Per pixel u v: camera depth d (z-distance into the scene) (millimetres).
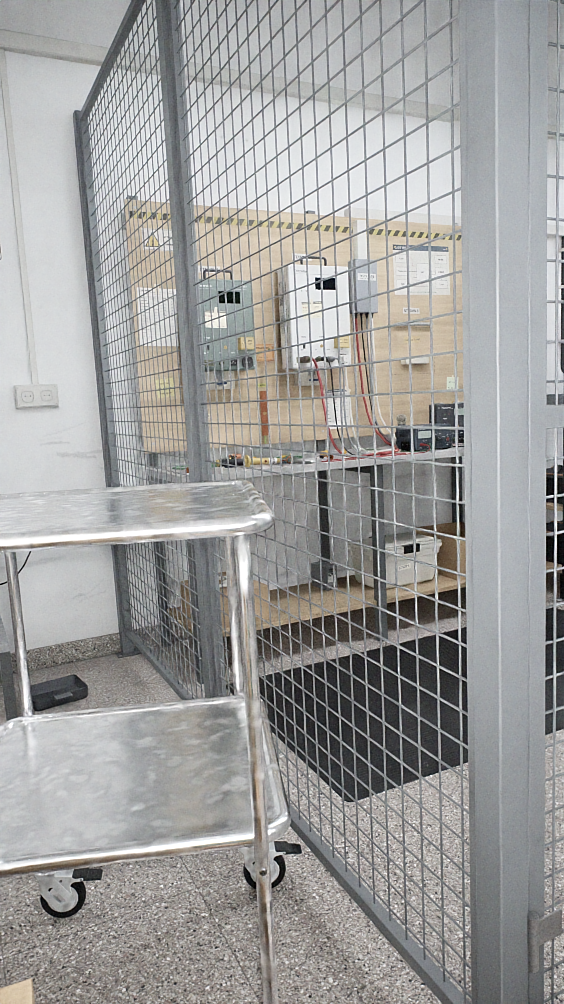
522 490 855
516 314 820
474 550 889
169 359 2921
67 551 2893
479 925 965
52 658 2899
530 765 929
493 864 924
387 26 3288
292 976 1283
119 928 1423
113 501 1185
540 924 968
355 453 3131
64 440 2839
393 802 1814
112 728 1322
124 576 2929
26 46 2589
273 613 2884
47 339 2768
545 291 849
